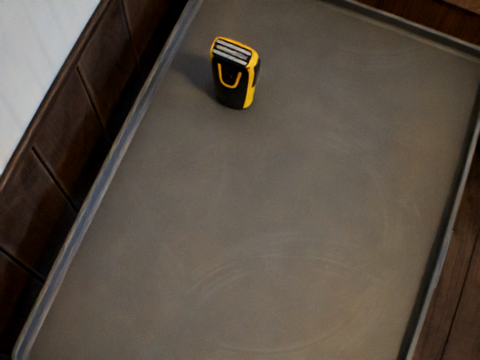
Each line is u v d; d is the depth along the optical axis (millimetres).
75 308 712
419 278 725
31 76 612
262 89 808
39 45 604
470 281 1516
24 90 609
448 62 825
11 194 661
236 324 707
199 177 767
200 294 719
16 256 729
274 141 784
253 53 689
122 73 851
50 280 703
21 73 591
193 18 845
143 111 796
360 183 765
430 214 752
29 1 554
